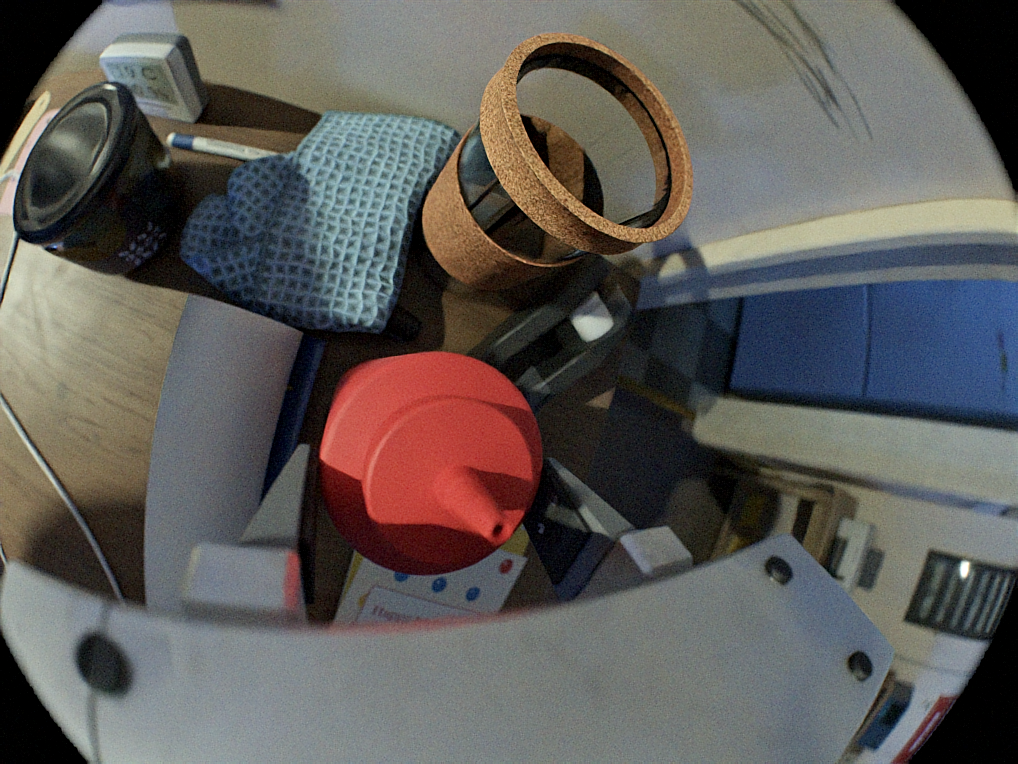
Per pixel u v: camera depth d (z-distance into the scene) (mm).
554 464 96
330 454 72
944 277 114
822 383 1100
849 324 1032
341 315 182
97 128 70
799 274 207
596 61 107
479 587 260
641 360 1304
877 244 132
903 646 713
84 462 144
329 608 219
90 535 141
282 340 166
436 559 72
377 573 227
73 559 134
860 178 119
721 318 1514
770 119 123
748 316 1489
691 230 242
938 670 434
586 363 234
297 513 55
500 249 146
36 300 117
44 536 120
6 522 96
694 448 1480
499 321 258
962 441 497
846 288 1060
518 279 181
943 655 460
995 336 439
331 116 193
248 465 160
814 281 204
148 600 132
